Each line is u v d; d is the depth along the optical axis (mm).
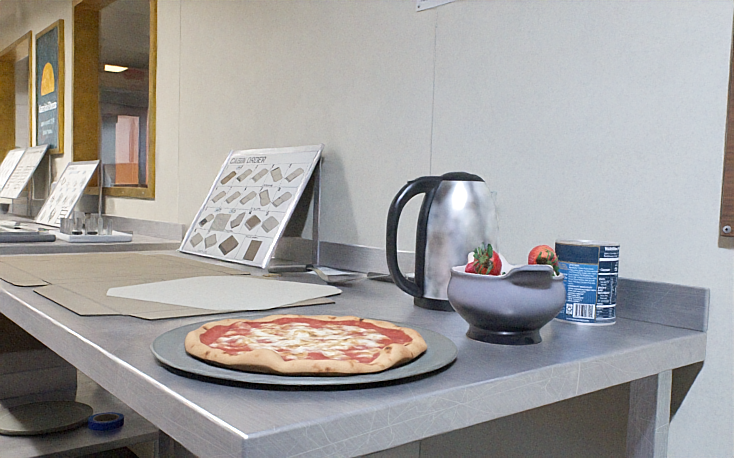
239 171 1788
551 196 1098
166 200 2314
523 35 1136
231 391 559
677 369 942
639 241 982
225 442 478
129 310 901
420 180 997
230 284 1177
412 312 976
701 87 909
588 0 1039
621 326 920
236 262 1548
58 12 3310
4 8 4260
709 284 906
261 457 467
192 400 531
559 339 818
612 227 1015
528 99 1130
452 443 1280
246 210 1653
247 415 500
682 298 917
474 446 1237
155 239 2264
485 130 1204
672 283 934
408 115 1359
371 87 1448
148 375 599
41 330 875
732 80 863
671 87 941
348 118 1513
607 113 1018
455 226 981
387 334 764
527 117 1132
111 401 2499
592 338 831
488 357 711
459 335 821
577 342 804
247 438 460
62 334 798
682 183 932
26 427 2164
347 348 677
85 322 826
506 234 1171
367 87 1459
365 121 1466
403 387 587
